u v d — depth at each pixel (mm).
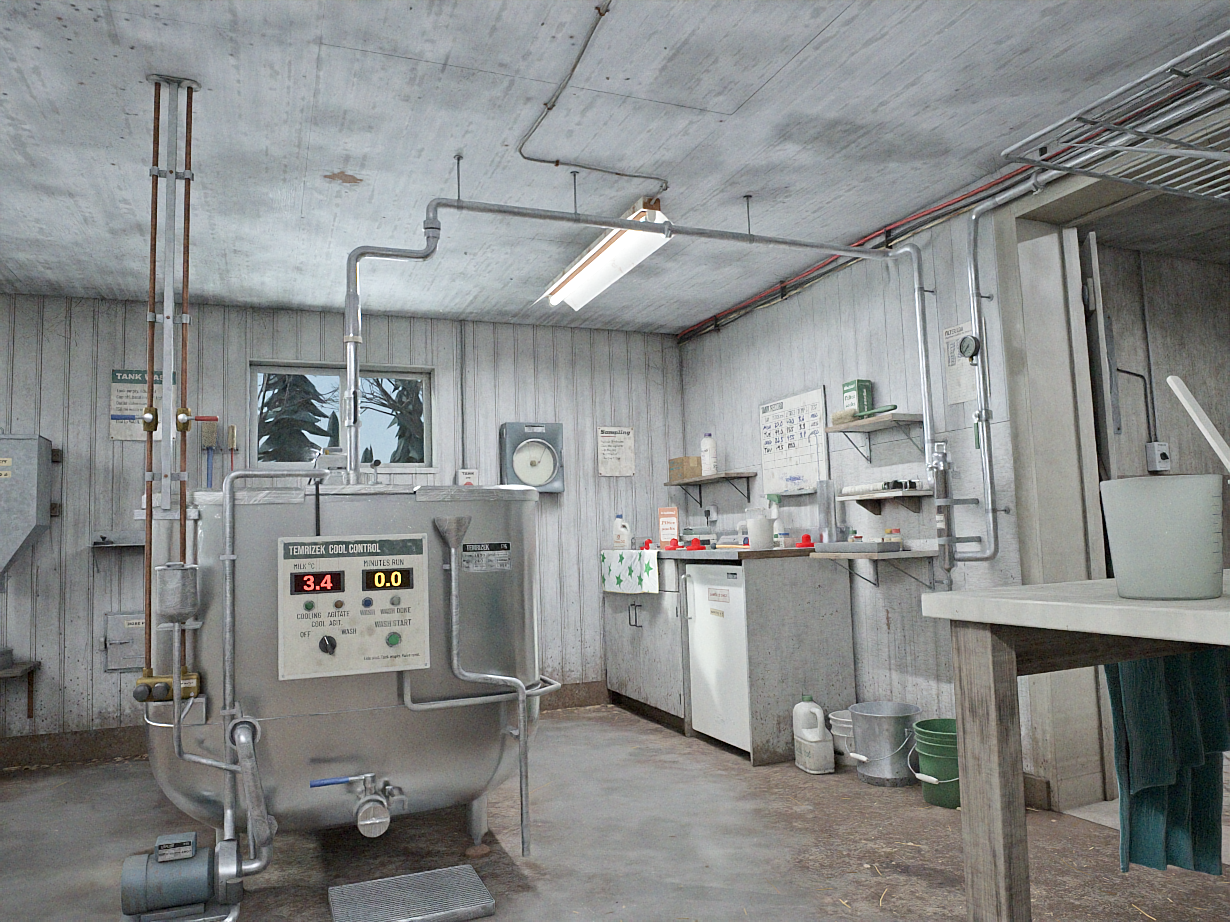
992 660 1080
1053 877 2303
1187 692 1348
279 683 2296
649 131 2707
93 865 2632
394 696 2407
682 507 5356
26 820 3097
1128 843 1300
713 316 5040
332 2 1996
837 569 3812
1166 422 4630
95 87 2305
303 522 2358
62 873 2567
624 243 3458
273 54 2197
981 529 3158
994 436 3101
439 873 2422
